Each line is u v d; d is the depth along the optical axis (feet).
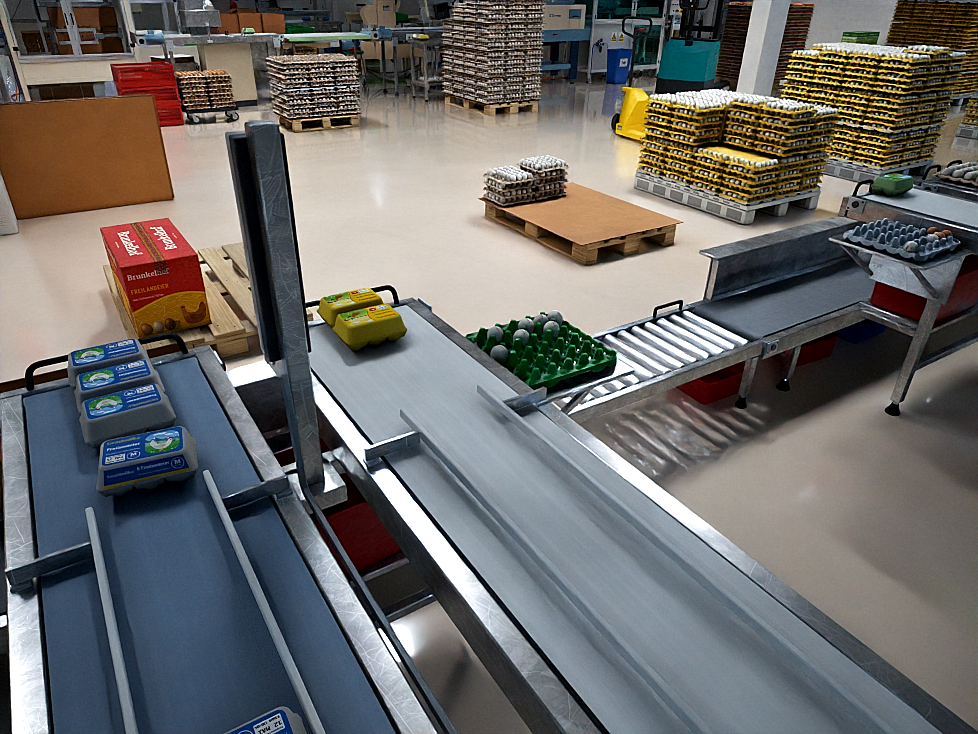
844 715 2.636
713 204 17.284
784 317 9.748
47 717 2.590
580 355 5.487
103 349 4.619
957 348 9.648
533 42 28.991
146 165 17.009
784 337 9.259
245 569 3.091
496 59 28.338
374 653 2.855
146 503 3.624
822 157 17.230
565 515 3.594
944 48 19.076
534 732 2.802
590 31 38.446
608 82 39.233
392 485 3.799
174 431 3.808
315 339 5.286
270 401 7.016
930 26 33.098
